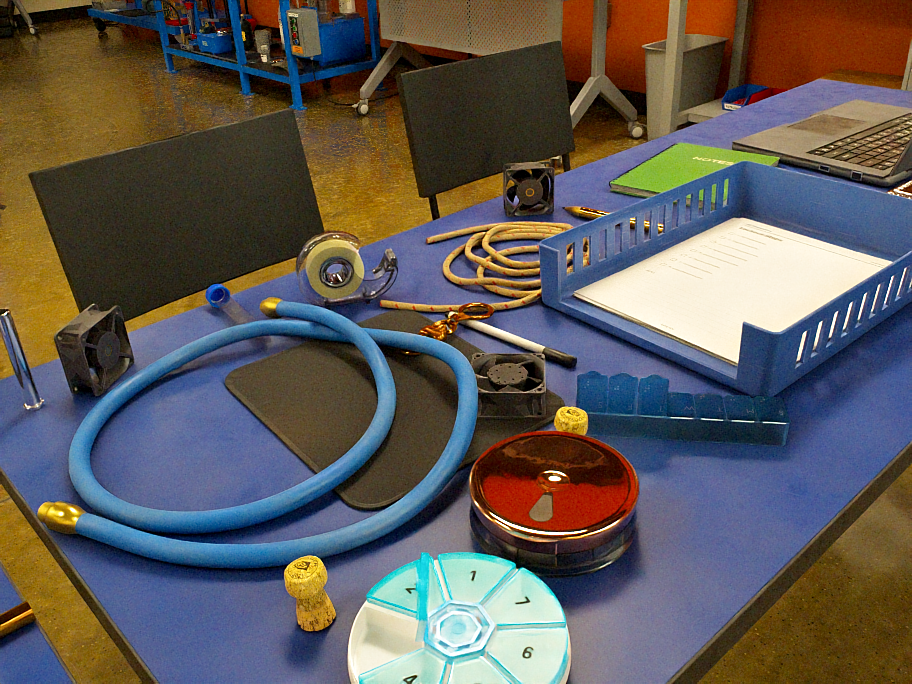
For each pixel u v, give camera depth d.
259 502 0.564
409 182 3.474
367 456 0.610
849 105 1.363
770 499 0.568
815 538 0.535
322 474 0.584
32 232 3.157
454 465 0.580
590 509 0.517
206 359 0.764
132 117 4.618
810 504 0.562
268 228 1.350
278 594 0.512
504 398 0.648
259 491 0.598
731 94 3.525
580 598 0.499
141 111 4.728
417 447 0.631
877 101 1.433
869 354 0.724
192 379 0.735
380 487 0.592
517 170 1.011
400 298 0.856
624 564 0.522
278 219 1.357
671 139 1.292
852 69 3.412
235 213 1.315
